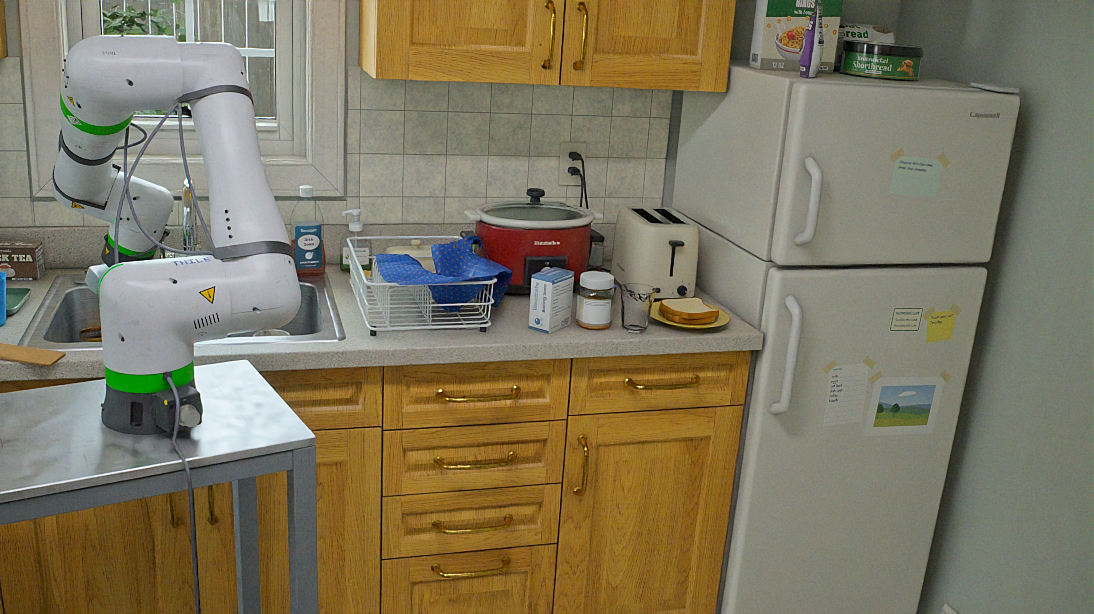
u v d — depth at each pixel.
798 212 2.172
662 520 2.369
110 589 2.038
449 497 2.190
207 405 1.666
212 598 2.107
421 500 2.173
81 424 1.565
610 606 2.406
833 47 2.372
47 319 2.031
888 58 2.320
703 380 2.281
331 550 2.155
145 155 2.406
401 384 2.077
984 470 2.525
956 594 2.635
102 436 1.531
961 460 2.609
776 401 2.310
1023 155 2.366
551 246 2.357
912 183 2.231
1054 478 2.298
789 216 2.170
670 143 2.731
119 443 1.513
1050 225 2.291
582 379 2.191
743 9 2.670
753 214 2.301
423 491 2.168
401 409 2.094
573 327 2.207
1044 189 2.305
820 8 2.174
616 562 2.370
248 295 1.587
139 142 1.930
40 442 1.497
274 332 2.316
